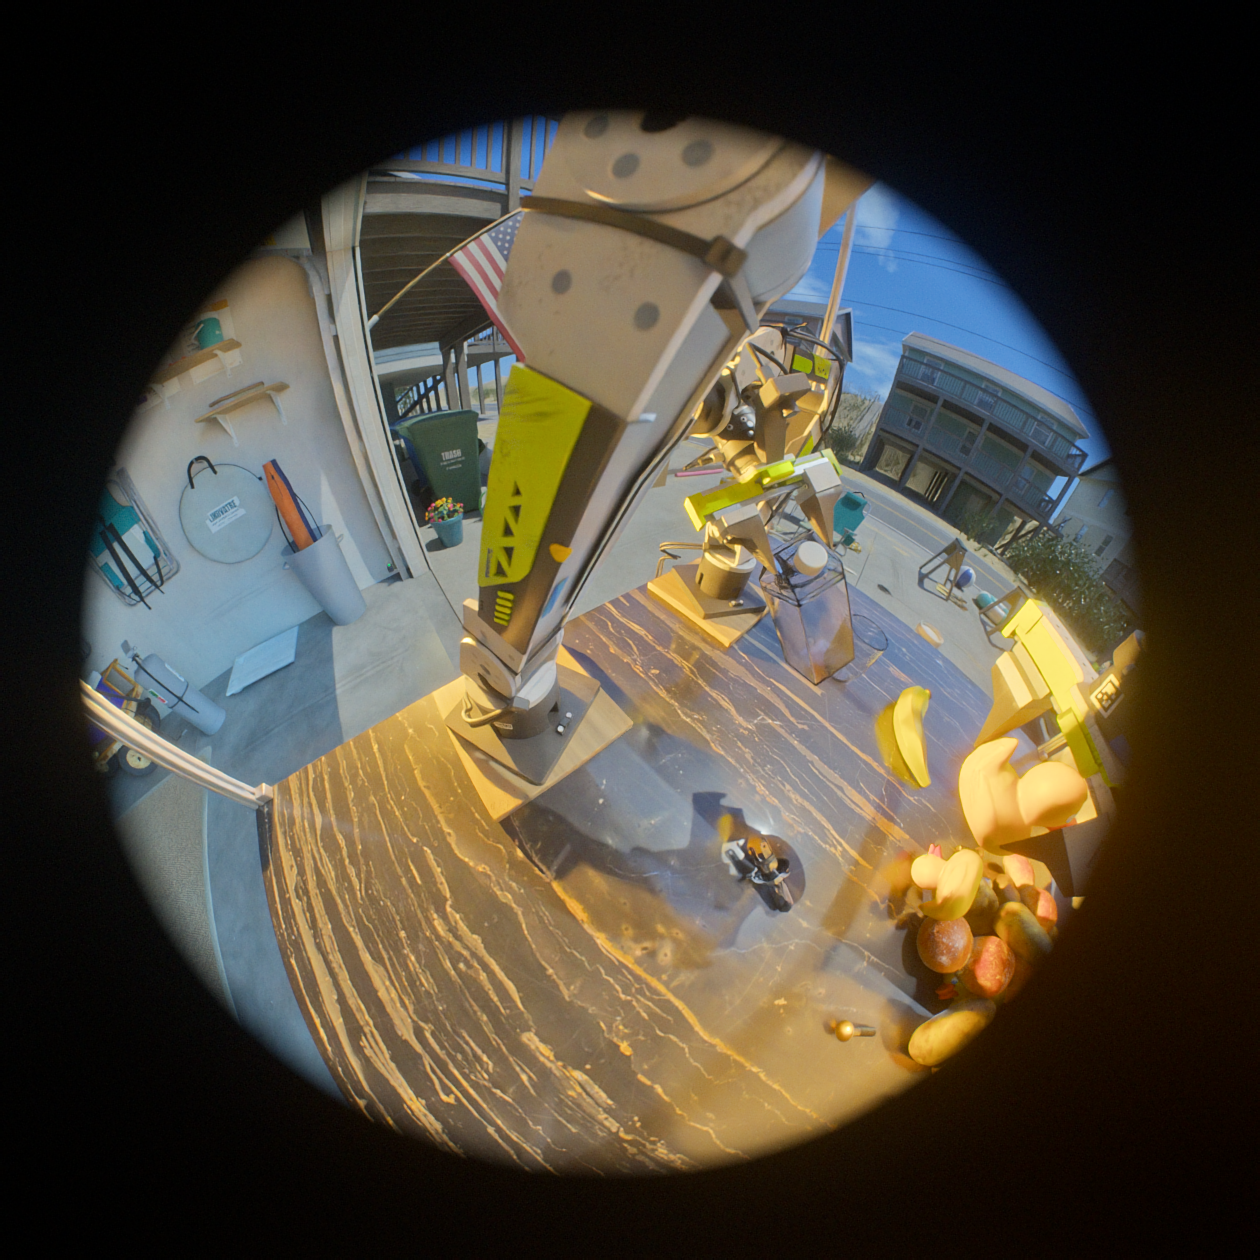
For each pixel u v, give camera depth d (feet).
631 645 1.431
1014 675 0.282
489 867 0.741
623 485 0.345
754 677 1.340
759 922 0.645
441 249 3.488
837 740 1.108
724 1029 0.412
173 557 1.910
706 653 1.427
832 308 1.003
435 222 2.415
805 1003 0.428
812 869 0.747
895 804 0.874
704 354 0.203
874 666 1.442
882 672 1.412
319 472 3.697
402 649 4.686
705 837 0.853
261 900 1.501
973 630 6.889
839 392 0.893
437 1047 0.310
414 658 4.576
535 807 0.896
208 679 3.330
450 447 6.780
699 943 0.614
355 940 0.472
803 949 0.560
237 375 1.490
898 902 0.595
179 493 1.636
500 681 0.685
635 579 6.486
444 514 6.401
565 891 0.719
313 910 0.485
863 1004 0.370
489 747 0.934
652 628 1.522
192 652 2.841
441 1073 0.250
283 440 2.813
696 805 0.931
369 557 5.556
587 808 0.910
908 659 1.511
